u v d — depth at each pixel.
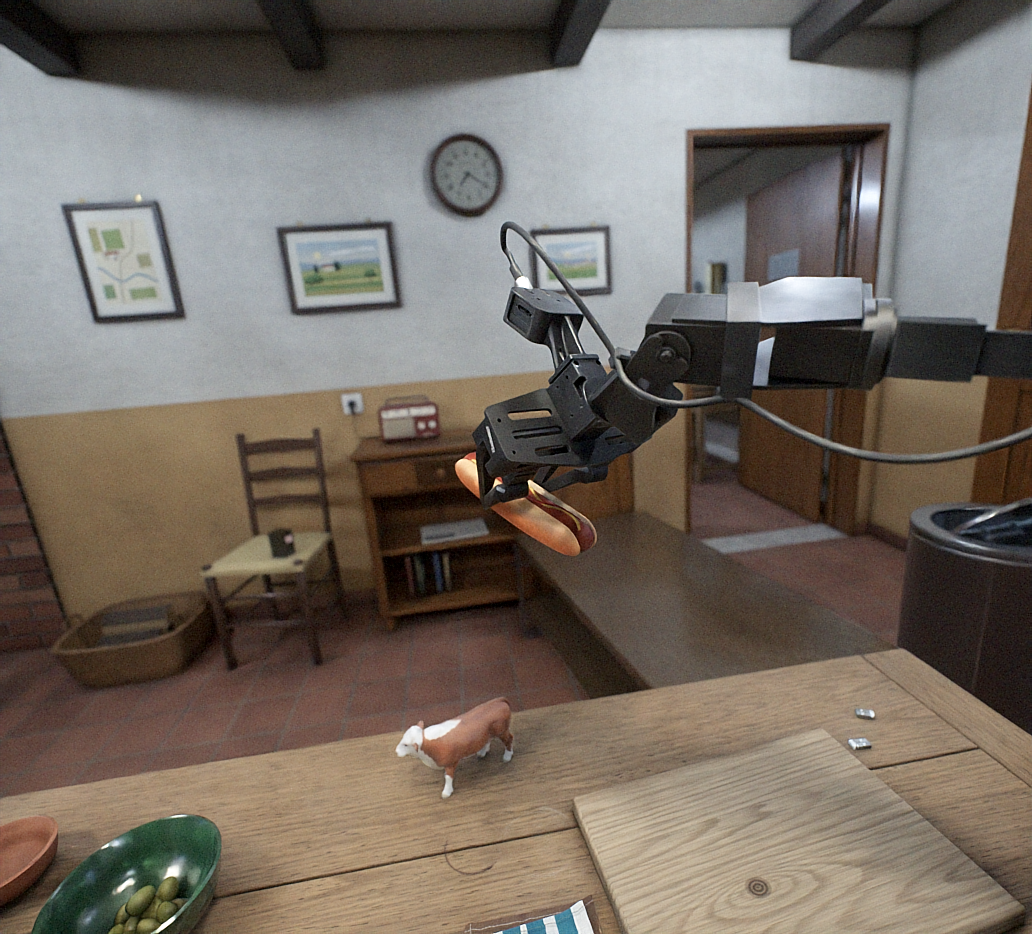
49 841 0.510
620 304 2.490
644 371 0.312
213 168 2.122
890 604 2.282
